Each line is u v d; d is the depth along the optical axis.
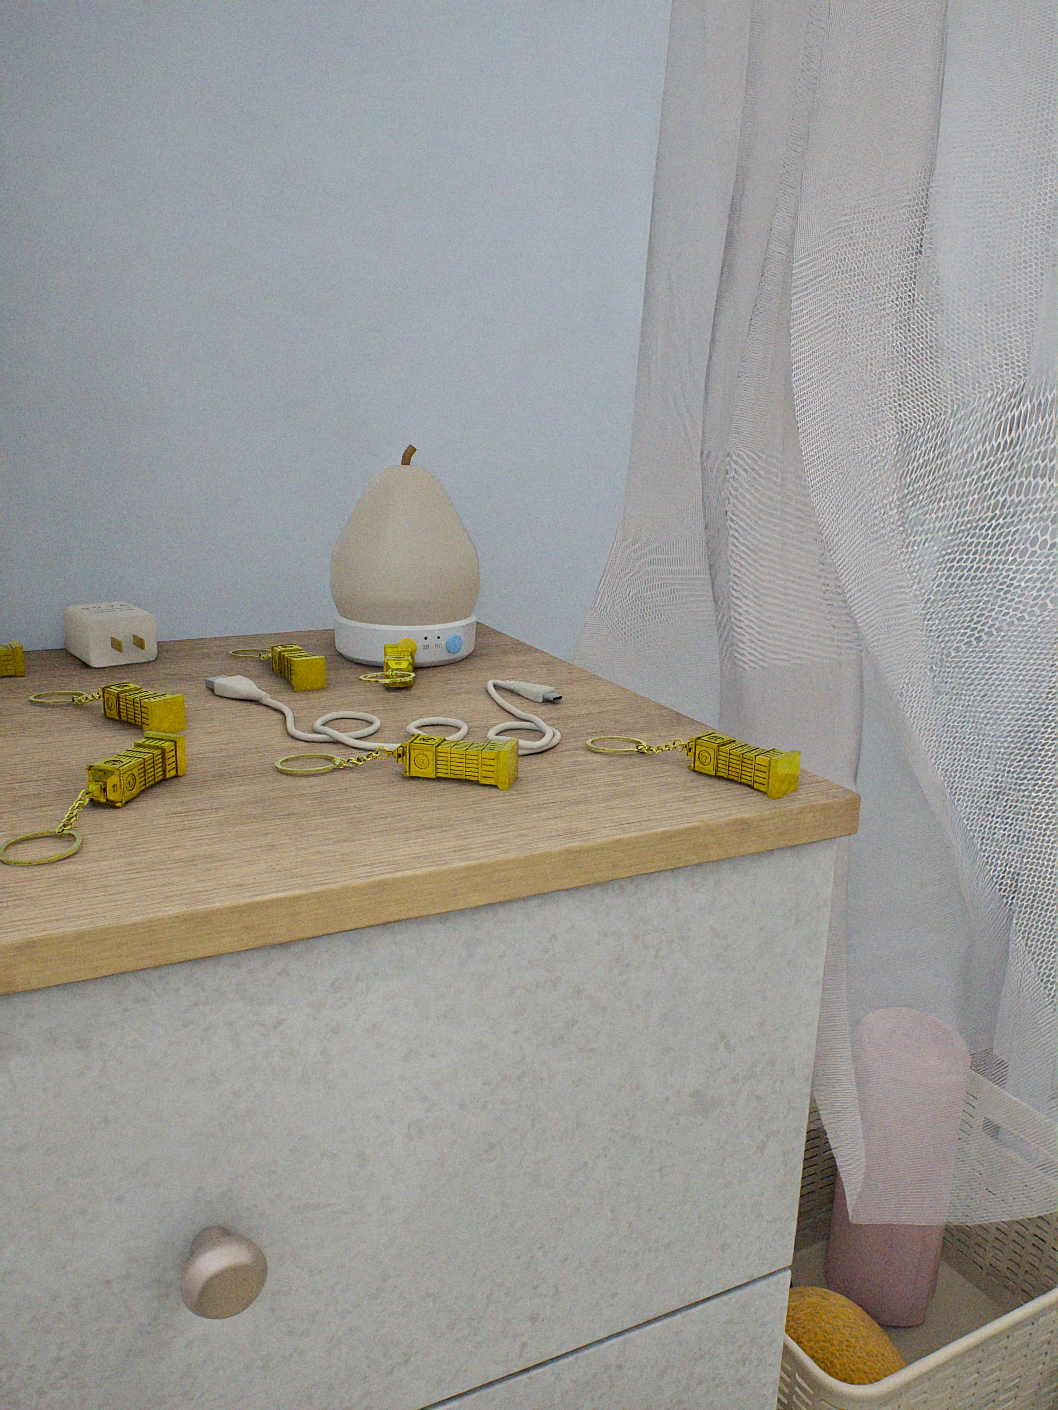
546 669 0.694
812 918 0.514
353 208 0.747
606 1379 0.528
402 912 0.407
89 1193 0.390
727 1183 0.532
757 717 0.579
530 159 0.792
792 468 0.563
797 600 0.572
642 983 0.478
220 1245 0.394
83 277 0.686
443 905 0.414
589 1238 0.501
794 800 0.486
